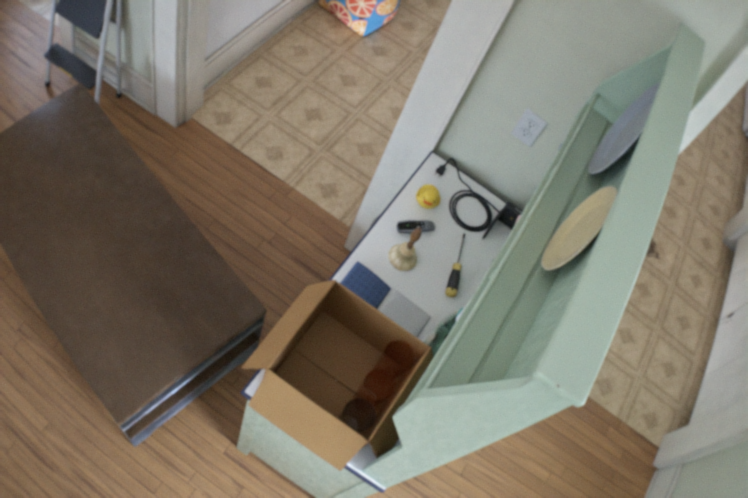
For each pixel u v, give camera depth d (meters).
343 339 1.577
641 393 2.708
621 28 1.289
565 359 0.698
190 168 2.658
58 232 1.924
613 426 2.598
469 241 1.808
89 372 1.759
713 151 3.667
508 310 1.127
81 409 2.106
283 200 2.698
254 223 2.617
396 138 1.994
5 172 1.961
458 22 1.527
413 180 1.856
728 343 2.644
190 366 1.852
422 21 3.442
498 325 1.108
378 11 3.102
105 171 2.064
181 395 2.076
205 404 2.241
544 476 2.424
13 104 2.579
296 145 2.842
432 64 1.684
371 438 1.298
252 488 2.147
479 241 1.817
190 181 2.631
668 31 1.215
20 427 2.003
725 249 3.285
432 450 1.068
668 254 3.129
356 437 1.305
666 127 0.938
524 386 0.733
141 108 2.735
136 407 1.754
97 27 2.257
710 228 3.321
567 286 1.056
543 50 1.469
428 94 1.777
